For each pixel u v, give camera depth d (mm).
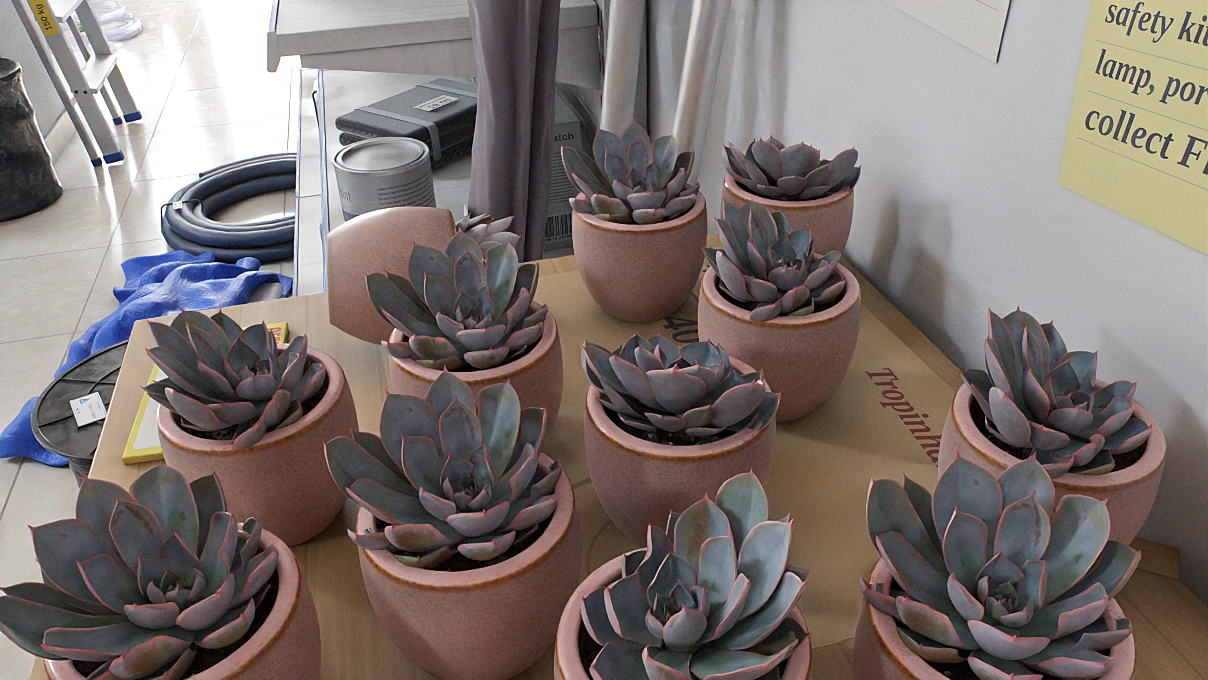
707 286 488
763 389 366
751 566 302
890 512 318
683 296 588
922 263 596
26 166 2673
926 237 586
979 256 536
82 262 2450
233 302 1975
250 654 300
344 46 1009
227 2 4881
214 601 301
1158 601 398
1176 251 401
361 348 582
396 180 1171
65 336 2142
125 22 4368
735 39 832
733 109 863
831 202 573
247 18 4583
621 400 383
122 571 318
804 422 507
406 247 526
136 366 573
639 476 385
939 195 565
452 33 1031
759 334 462
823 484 465
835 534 436
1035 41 463
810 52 697
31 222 2667
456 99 1564
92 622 307
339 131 1658
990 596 304
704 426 381
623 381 380
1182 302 402
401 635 342
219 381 394
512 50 904
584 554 430
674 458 376
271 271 2377
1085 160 442
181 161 3026
